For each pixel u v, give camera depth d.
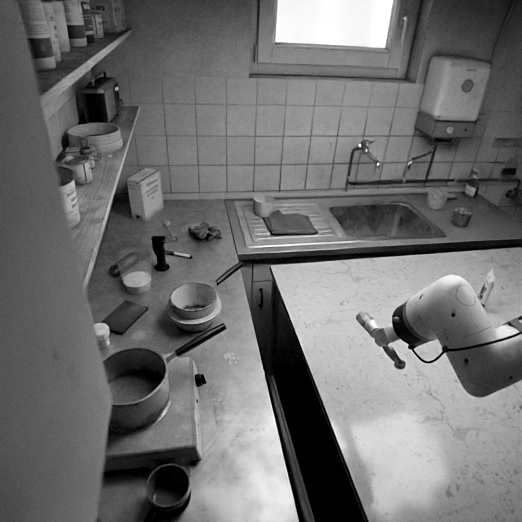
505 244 2.065
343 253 1.898
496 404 1.194
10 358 0.215
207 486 0.936
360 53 2.086
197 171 2.164
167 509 0.842
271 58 2.021
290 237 1.951
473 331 0.741
